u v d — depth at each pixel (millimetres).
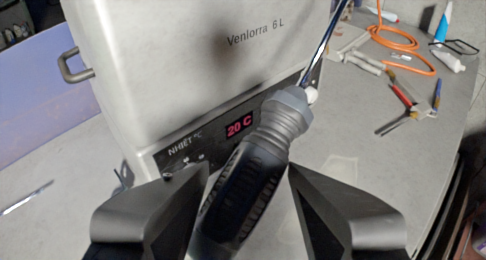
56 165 396
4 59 314
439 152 382
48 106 409
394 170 363
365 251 65
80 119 470
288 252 287
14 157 398
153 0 174
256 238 303
